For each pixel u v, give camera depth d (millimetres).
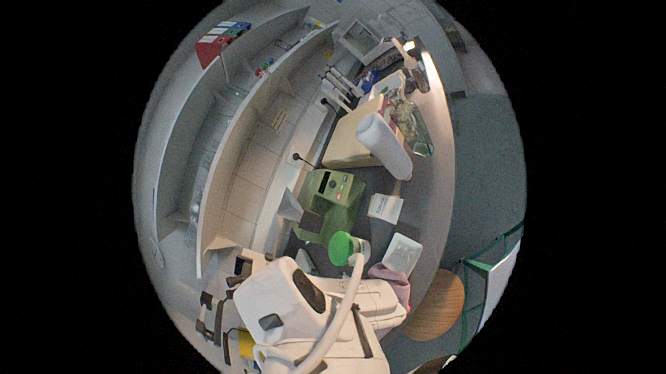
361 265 55
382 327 72
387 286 134
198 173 408
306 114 665
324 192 427
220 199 449
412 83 355
